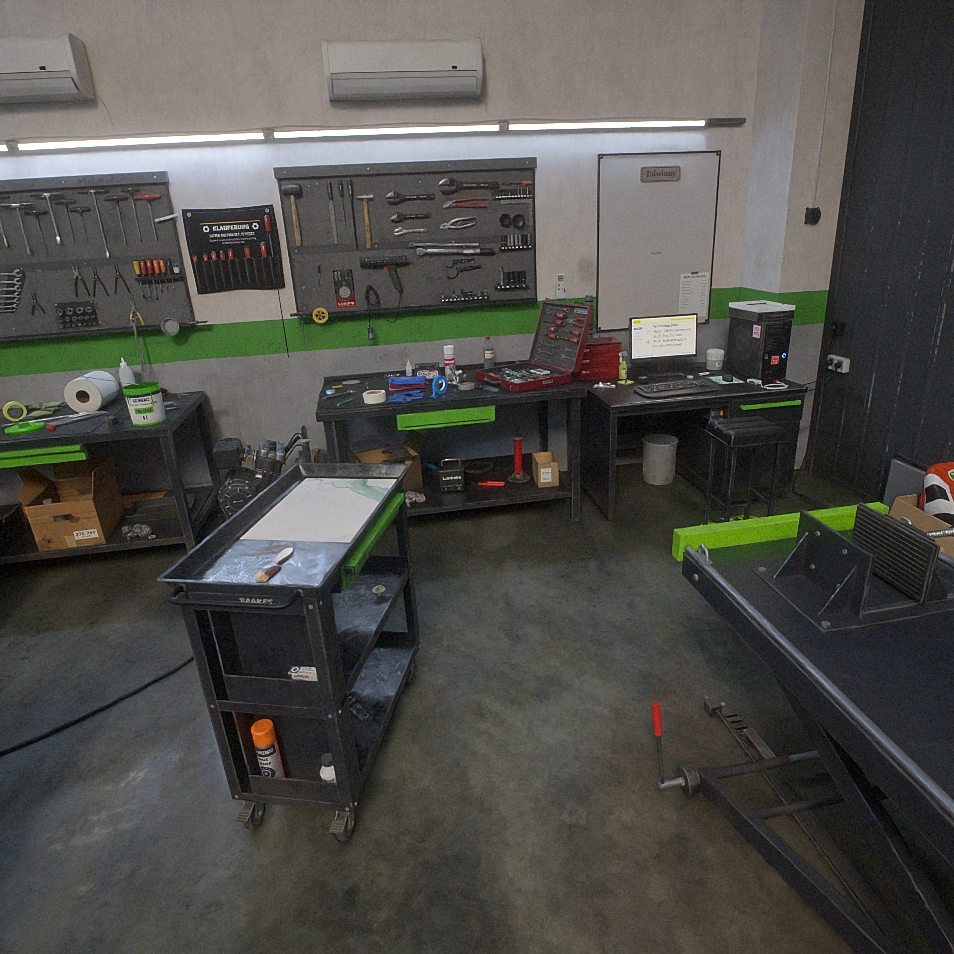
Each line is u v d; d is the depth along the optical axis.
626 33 3.772
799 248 3.958
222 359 4.027
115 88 3.426
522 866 1.822
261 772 1.899
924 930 1.175
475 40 3.482
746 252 4.328
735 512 3.930
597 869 1.801
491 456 4.583
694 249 4.295
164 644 2.923
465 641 2.842
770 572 1.692
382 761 2.216
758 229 4.164
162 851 1.916
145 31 3.360
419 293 4.076
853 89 3.671
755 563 1.752
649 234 4.207
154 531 3.610
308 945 1.639
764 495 4.048
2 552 3.447
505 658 2.716
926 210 3.299
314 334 4.072
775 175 3.926
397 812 2.015
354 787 1.875
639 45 3.807
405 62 3.453
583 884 1.762
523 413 4.511
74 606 3.269
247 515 2.032
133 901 1.768
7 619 3.179
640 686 2.509
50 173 3.510
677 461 4.535
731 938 1.603
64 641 2.978
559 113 3.865
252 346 4.031
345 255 3.919
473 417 3.553
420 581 3.346
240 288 3.888
